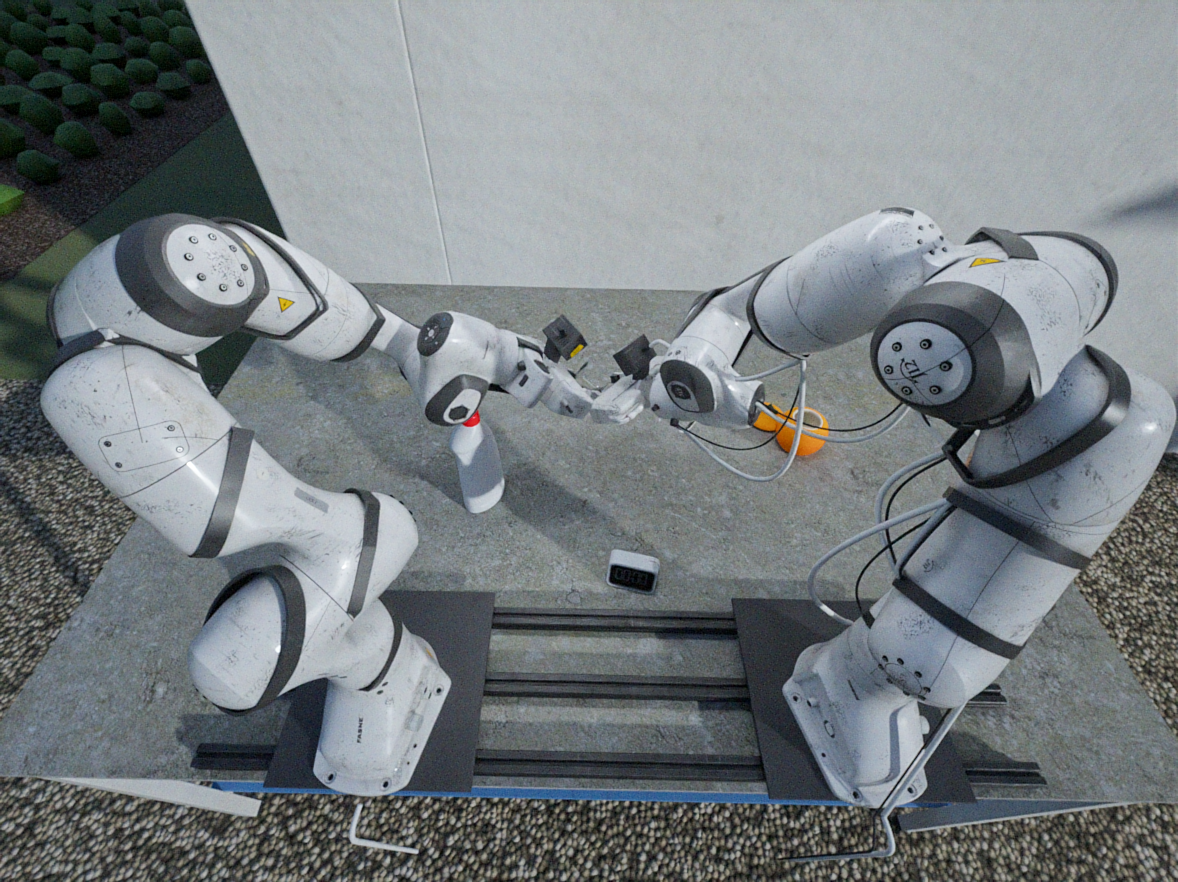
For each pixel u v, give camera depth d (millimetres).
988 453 432
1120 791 762
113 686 834
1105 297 401
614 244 1580
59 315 450
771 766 745
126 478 418
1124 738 808
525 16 1162
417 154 1387
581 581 966
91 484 2115
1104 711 833
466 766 739
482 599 902
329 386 1299
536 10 1154
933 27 1171
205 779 754
